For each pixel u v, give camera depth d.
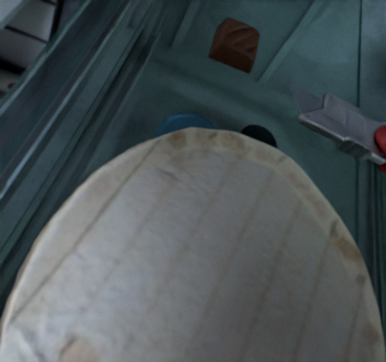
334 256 0.205
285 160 0.222
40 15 0.808
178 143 0.206
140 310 0.165
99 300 0.162
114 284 0.166
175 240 0.182
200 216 0.192
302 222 0.209
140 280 0.169
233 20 0.290
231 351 0.169
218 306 0.175
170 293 0.171
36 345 0.150
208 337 0.168
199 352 0.164
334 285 0.198
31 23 0.825
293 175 0.220
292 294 0.188
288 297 0.187
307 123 0.265
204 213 0.193
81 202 0.176
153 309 0.167
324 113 0.274
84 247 0.169
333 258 0.204
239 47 0.278
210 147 0.212
